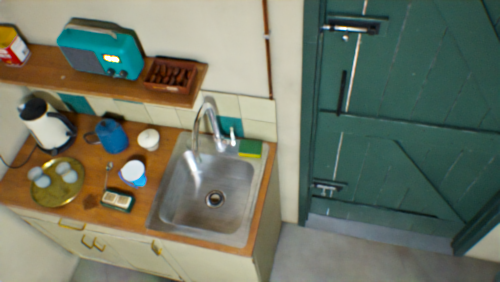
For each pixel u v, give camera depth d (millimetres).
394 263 2282
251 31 1244
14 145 1831
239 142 1742
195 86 1357
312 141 1725
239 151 1681
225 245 1507
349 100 1525
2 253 1857
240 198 1758
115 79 1412
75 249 2266
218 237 1524
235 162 1717
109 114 1866
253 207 1573
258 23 1210
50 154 1808
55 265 2250
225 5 1183
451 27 1135
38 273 2120
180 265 1970
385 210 2167
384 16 1176
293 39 1230
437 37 1196
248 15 1194
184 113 1705
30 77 1459
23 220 1956
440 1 1077
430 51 1245
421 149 1673
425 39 1213
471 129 1484
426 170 1793
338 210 2307
